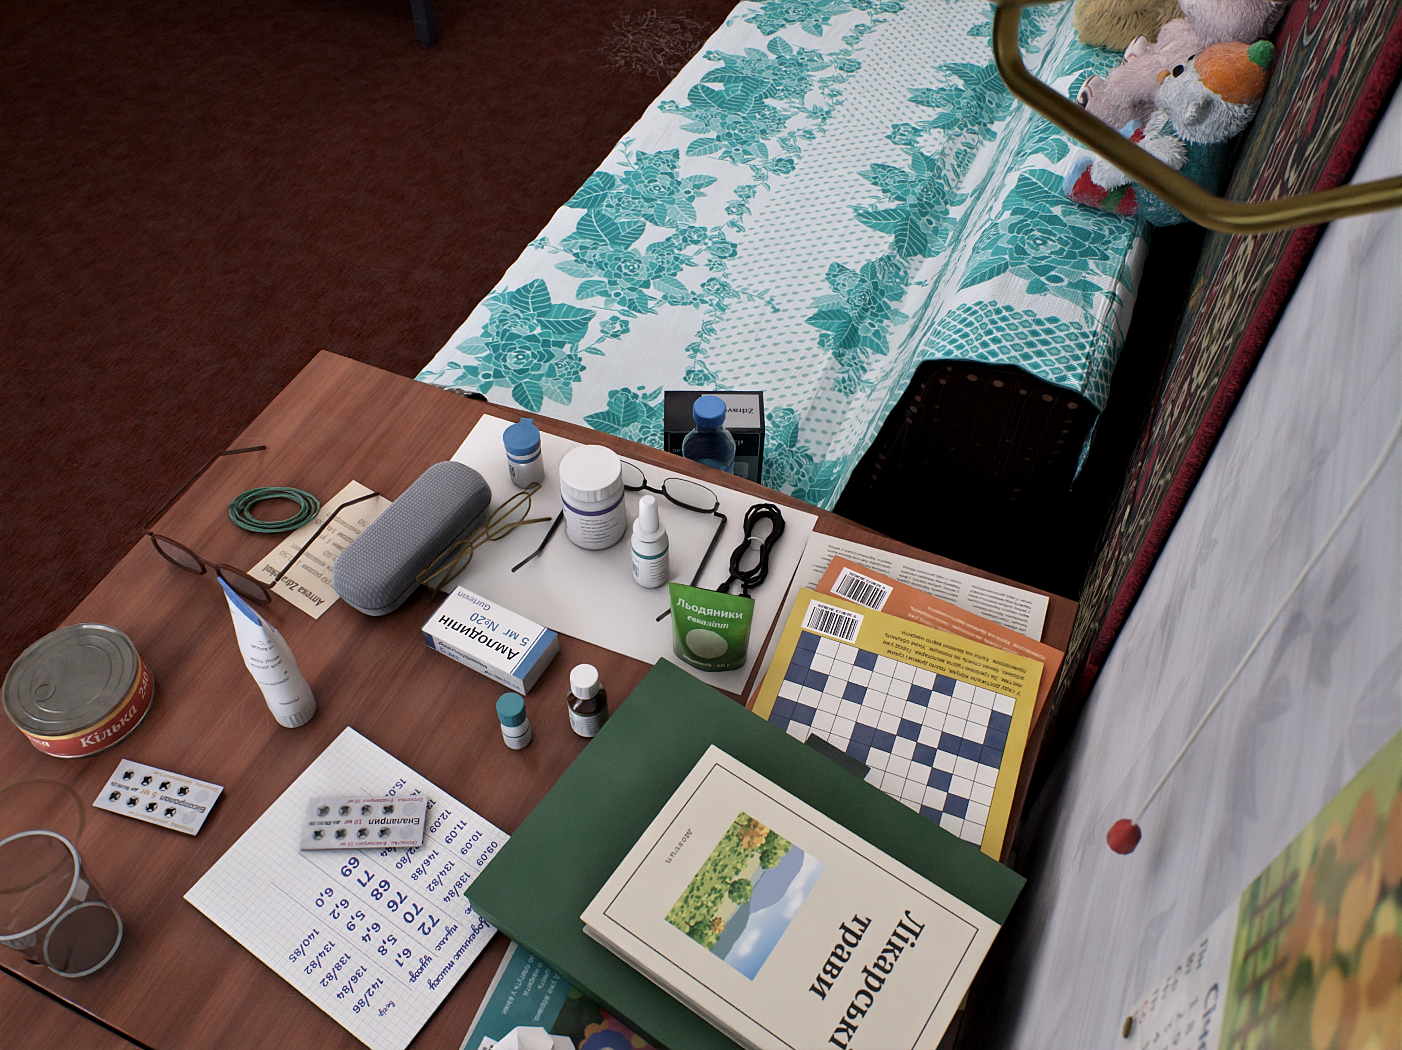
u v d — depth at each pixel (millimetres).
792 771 830
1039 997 689
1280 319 663
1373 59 571
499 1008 758
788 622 948
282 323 2335
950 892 777
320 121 2805
